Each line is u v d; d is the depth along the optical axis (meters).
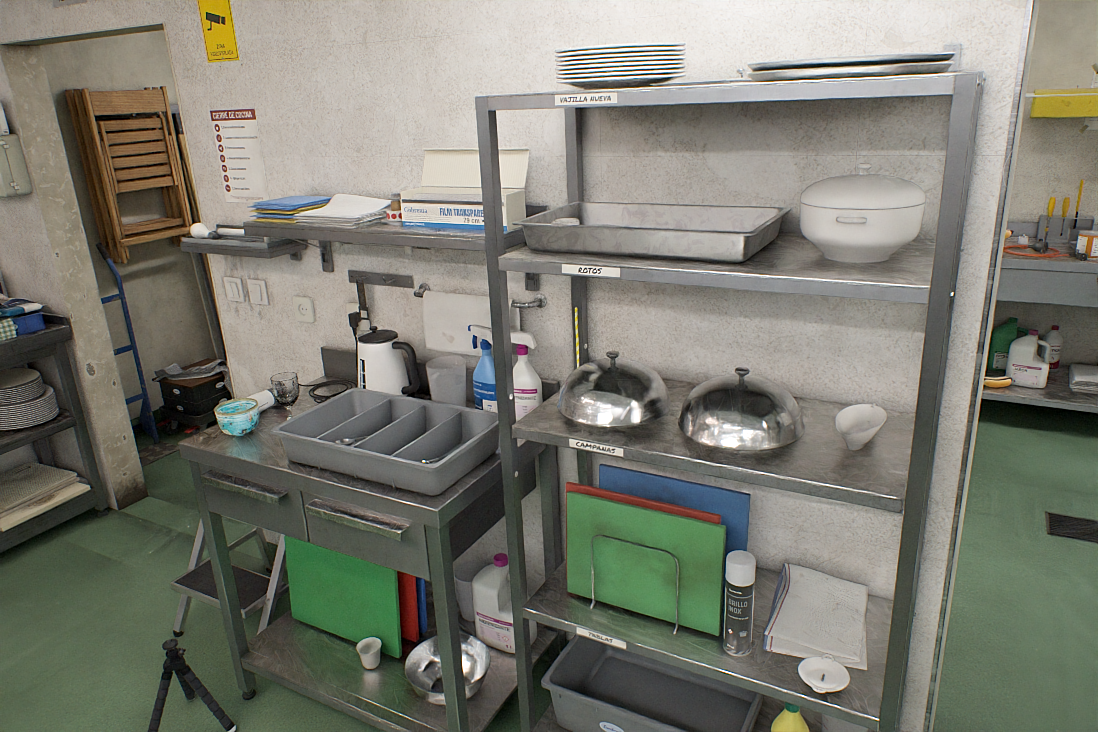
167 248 4.541
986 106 1.525
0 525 3.245
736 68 1.728
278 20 2.310
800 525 1.996
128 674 2.614
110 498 3.684
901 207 1.386
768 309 1.862
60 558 3.311
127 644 2.760
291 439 1.985
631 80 1.531
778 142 1.733
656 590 1.876
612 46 1.499
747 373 1.701
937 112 1.568
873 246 1.418
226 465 2.106
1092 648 2.512
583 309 2.081
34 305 3.276
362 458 1.877
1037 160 4.088
